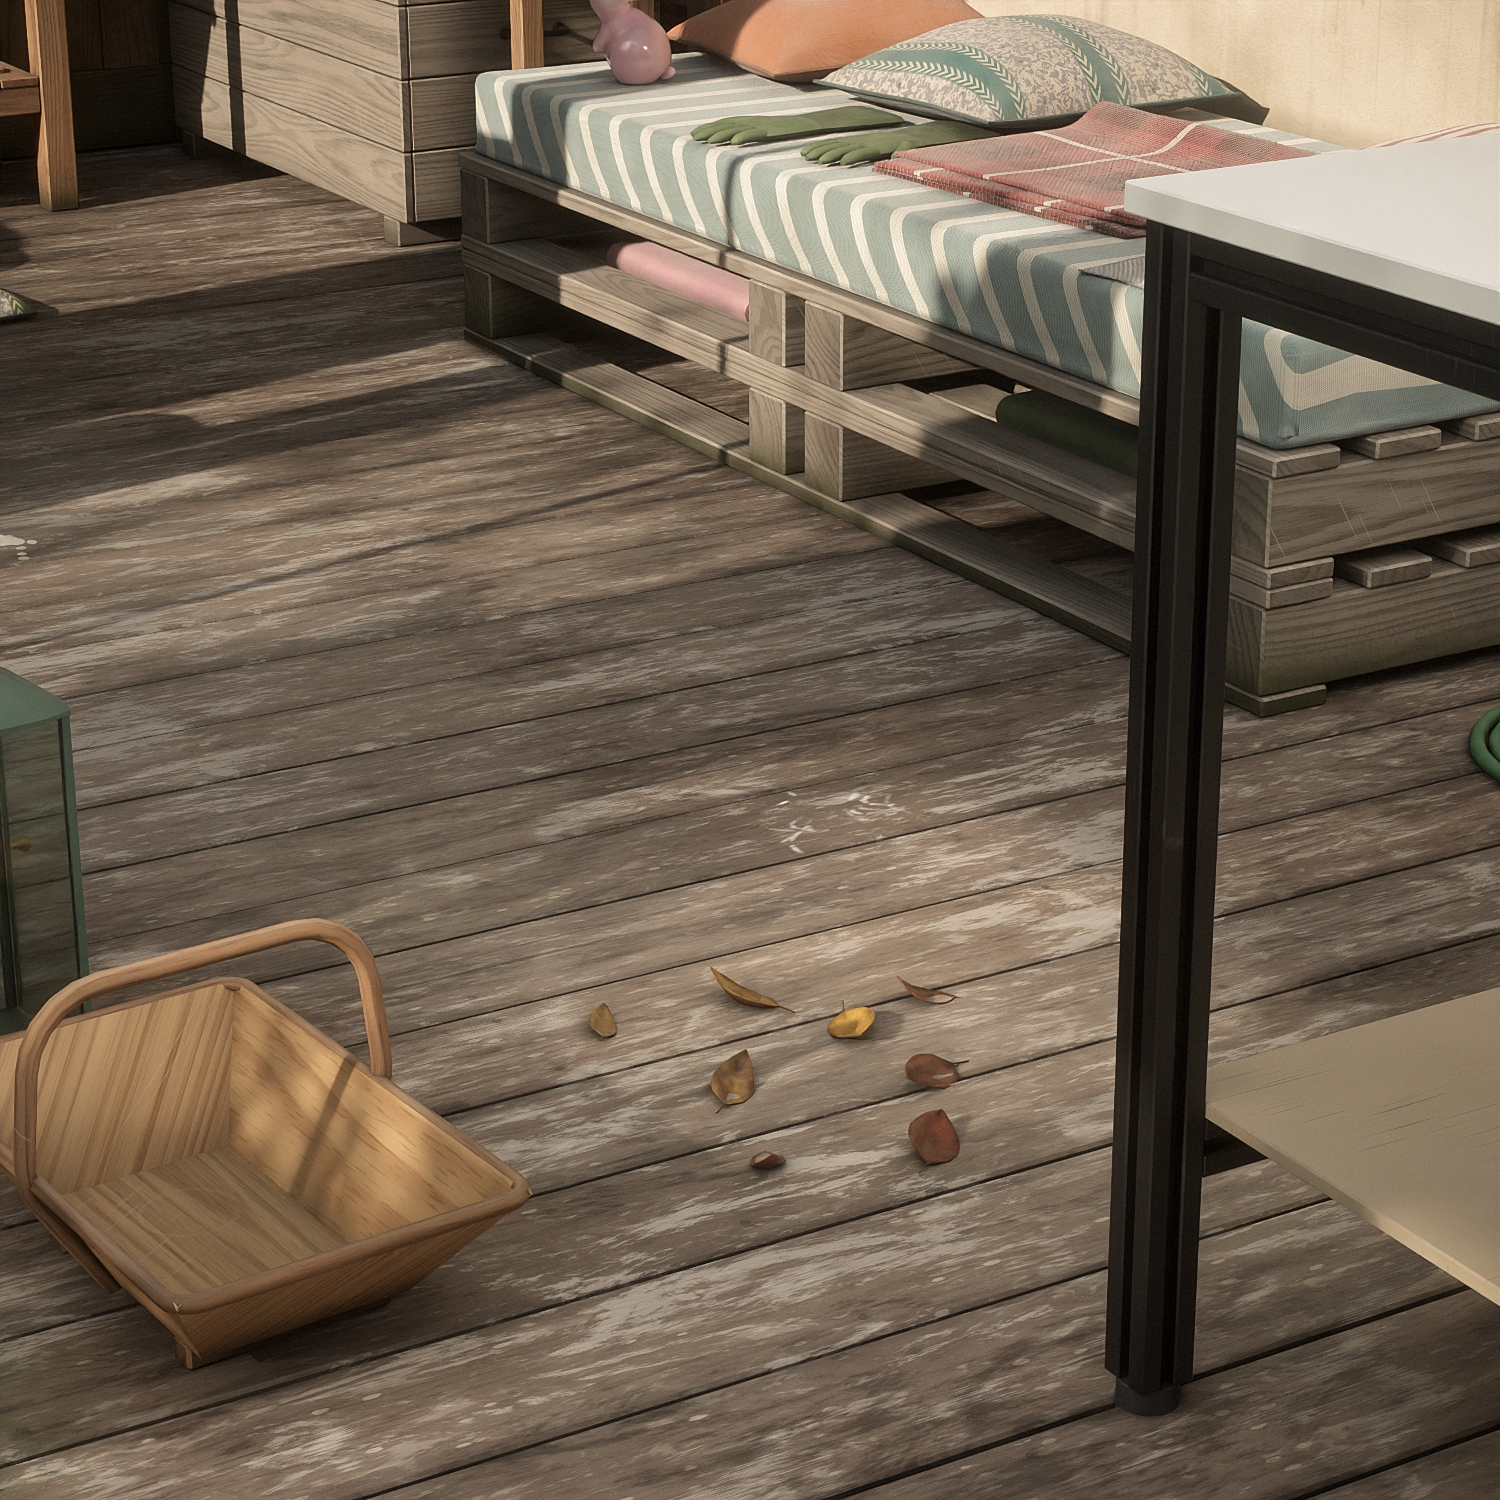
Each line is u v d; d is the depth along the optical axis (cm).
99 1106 272.0
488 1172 251.2
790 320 446.0
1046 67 463.3
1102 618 398.2
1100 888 330.1
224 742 368.0
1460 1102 235.7
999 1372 248.1
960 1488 234.2
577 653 394.9
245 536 436.6
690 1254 264.2
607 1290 260.1
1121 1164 237.9
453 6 579.1
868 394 435.4
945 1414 242.9
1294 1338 252.6
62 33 609.6
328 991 309.1
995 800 351.4
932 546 424.6
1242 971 312.3
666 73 505.3
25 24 657.9
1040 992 308.3
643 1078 292.5
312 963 314.7
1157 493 220.9
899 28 502.9
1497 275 190.7
